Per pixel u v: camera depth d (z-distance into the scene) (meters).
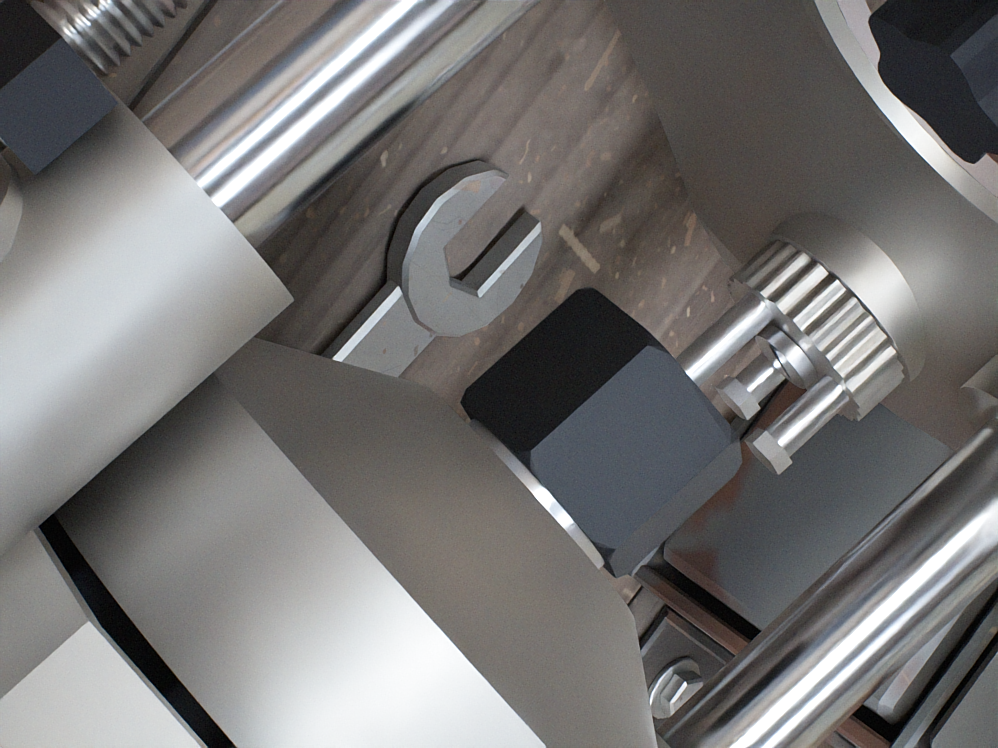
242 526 0.202
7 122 0.182
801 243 0.315
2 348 0.185
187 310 0.191
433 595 0.201
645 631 0.426
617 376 0.234
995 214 0.282
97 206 0.187
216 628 0.199
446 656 0.198
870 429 0.388
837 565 0.294
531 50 0.326
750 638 0.447
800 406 0.317
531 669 0.207
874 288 0.310
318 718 0.197
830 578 0.292
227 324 0.195
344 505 0.203
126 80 0.277
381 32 0.196
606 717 0.217
